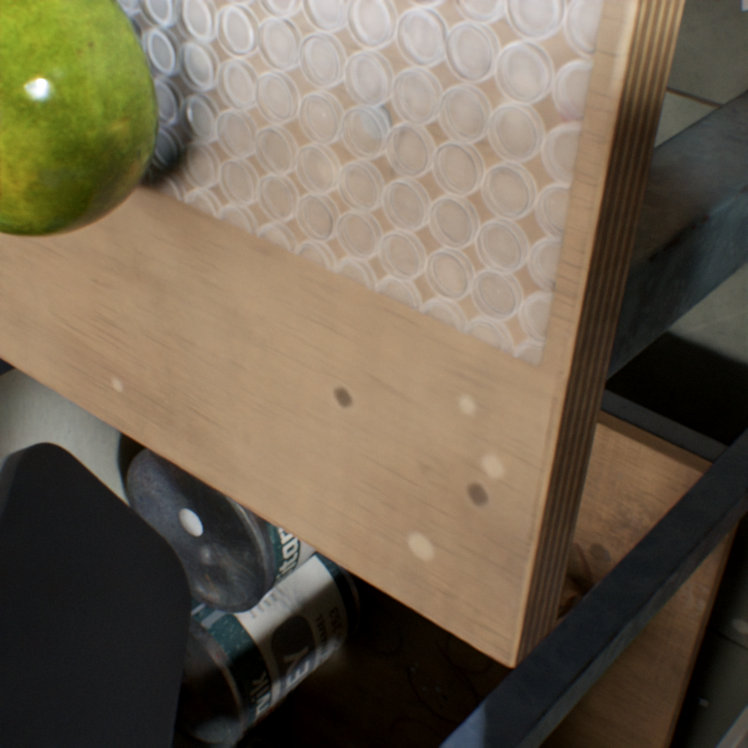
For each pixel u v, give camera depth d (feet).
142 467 3.689
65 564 0.307
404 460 0.902
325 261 0.862
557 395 0.784
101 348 1.089
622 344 1.116
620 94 0.666
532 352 0.780
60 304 1.099
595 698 3.820
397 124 0.767
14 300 1.146
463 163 0.749
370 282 0.843
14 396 3.857
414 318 0.832
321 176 0.828
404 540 0.942
